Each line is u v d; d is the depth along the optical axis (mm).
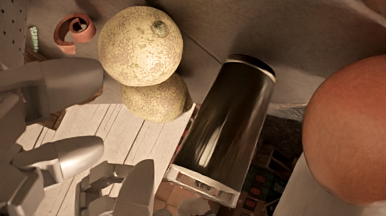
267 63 295
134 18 250
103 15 343
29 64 136
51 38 502
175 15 284
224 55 317
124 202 129
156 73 268
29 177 158
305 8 204
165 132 1424
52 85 136
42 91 135
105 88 670
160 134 1409
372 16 180
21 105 135
